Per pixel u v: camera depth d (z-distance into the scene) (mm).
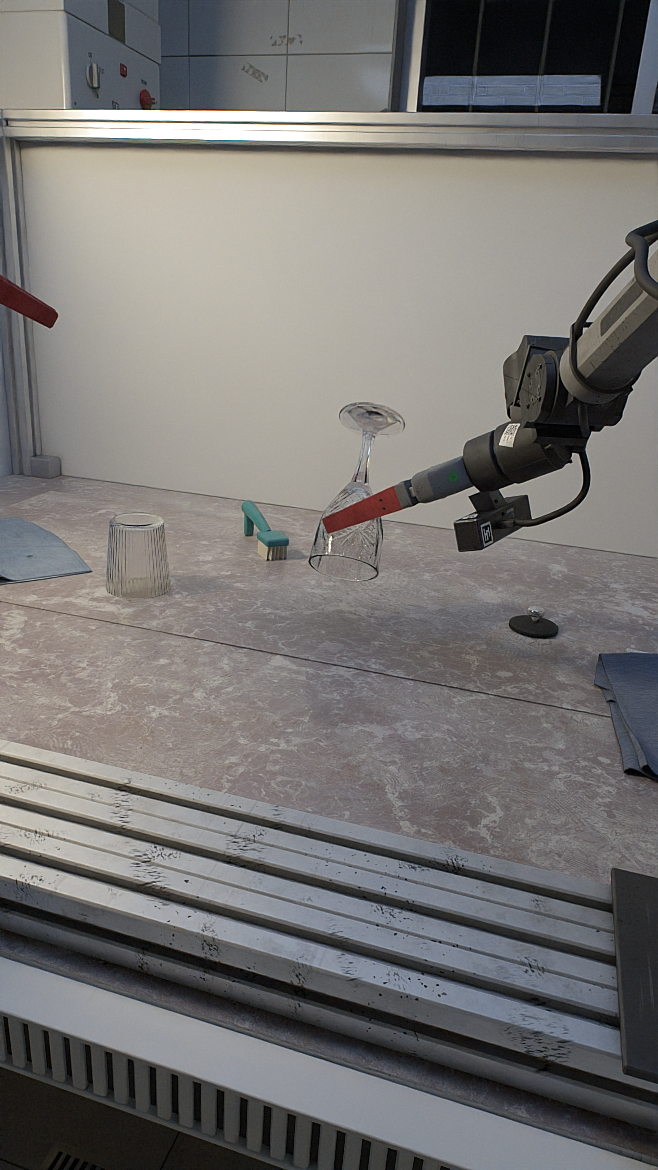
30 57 1372
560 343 710
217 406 1355
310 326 1264
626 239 434
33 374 1428
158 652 809
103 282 1341
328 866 466
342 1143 374
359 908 436
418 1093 382
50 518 1221
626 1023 370
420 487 743
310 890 447
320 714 712
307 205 1205
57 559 1038
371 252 1201
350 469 1324
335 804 588
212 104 1896
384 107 1787
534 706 751
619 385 595
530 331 1173
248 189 1222
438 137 1088
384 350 1243
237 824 497
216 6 1823
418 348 1228
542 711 743
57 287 1368
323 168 1181
